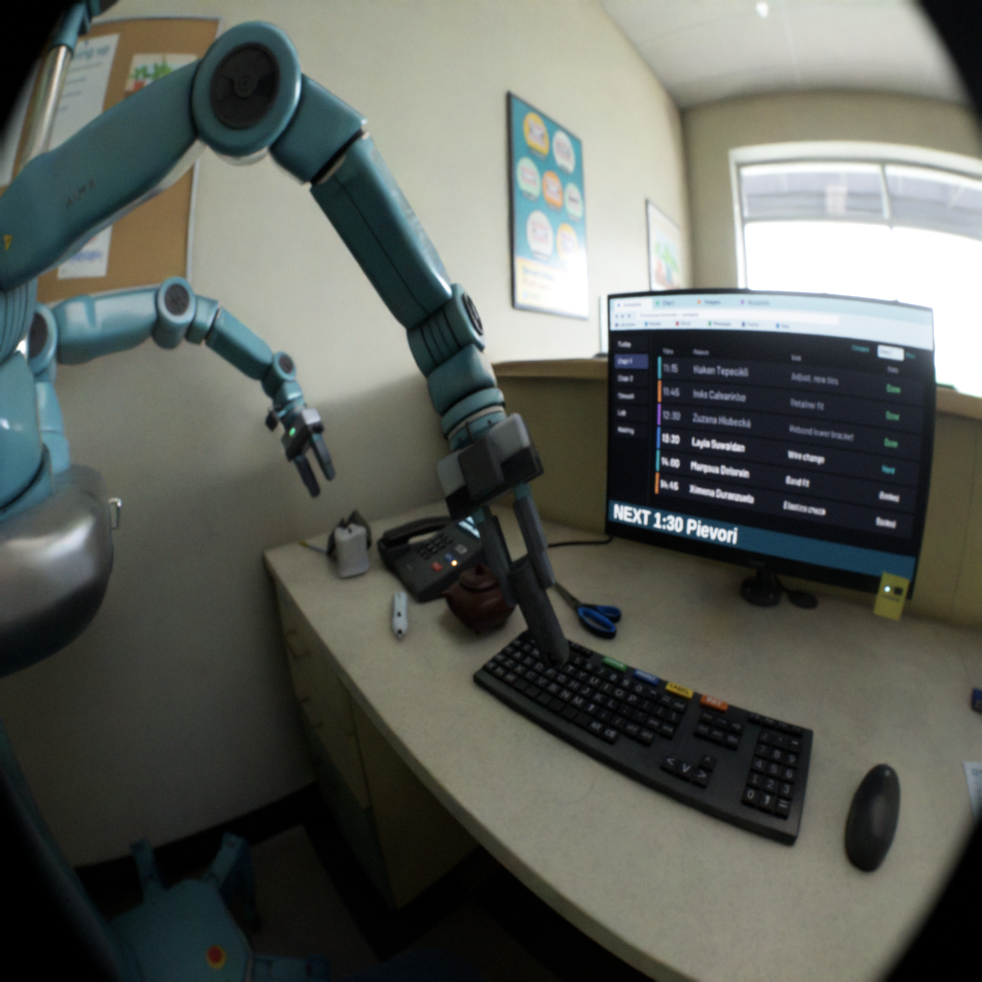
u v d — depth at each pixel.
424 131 1.135
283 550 0.935
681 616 0.634
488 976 0.646
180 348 0.730
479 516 0.398
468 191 1.292
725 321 0.501
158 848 0.644
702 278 2.969
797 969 0.131
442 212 1.227
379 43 0.963
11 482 0.167
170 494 0.741
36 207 0.126
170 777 0.713
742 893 0.213
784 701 0.403
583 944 0.705
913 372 0.313
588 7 1.729
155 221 0.624
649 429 0.605
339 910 0.768
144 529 0.694
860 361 0.370
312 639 0.711
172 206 0.648
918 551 0.322
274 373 0.791
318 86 0.246
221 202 0.746
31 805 0.190
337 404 1.051
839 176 2.688
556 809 0.338
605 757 0.381
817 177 2.893
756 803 0.275
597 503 1.009
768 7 1.375
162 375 0.704
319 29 0.819
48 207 0.136
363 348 1.090
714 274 2.885
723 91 2.375
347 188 0.297
